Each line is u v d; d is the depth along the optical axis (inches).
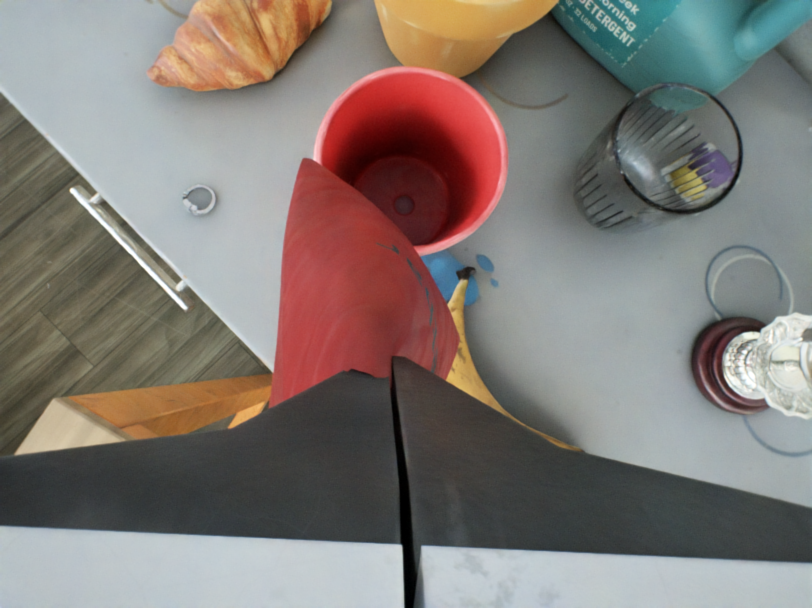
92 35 15.17
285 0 14.57
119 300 48.76
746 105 16.74
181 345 48.85
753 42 13.63
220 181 15.09
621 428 15.40
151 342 48.64
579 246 15.82
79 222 49.12
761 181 16.53
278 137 15.35
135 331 48.61
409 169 15.23
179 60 14.18
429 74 11.93
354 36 15.85
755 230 16.36
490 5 10.89
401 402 2.73
